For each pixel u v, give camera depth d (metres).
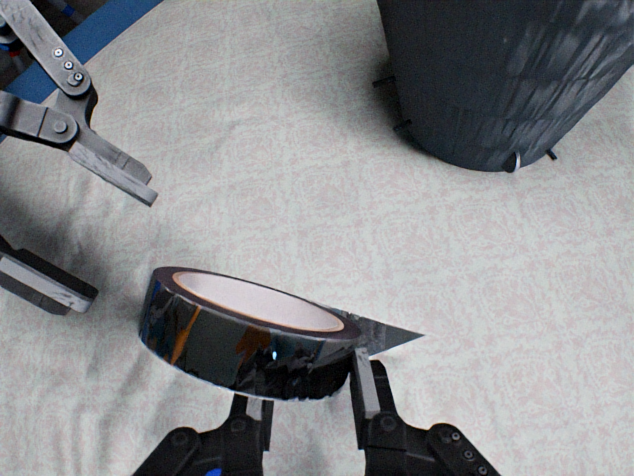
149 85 0.498
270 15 0.524
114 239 0.385
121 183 0.135
